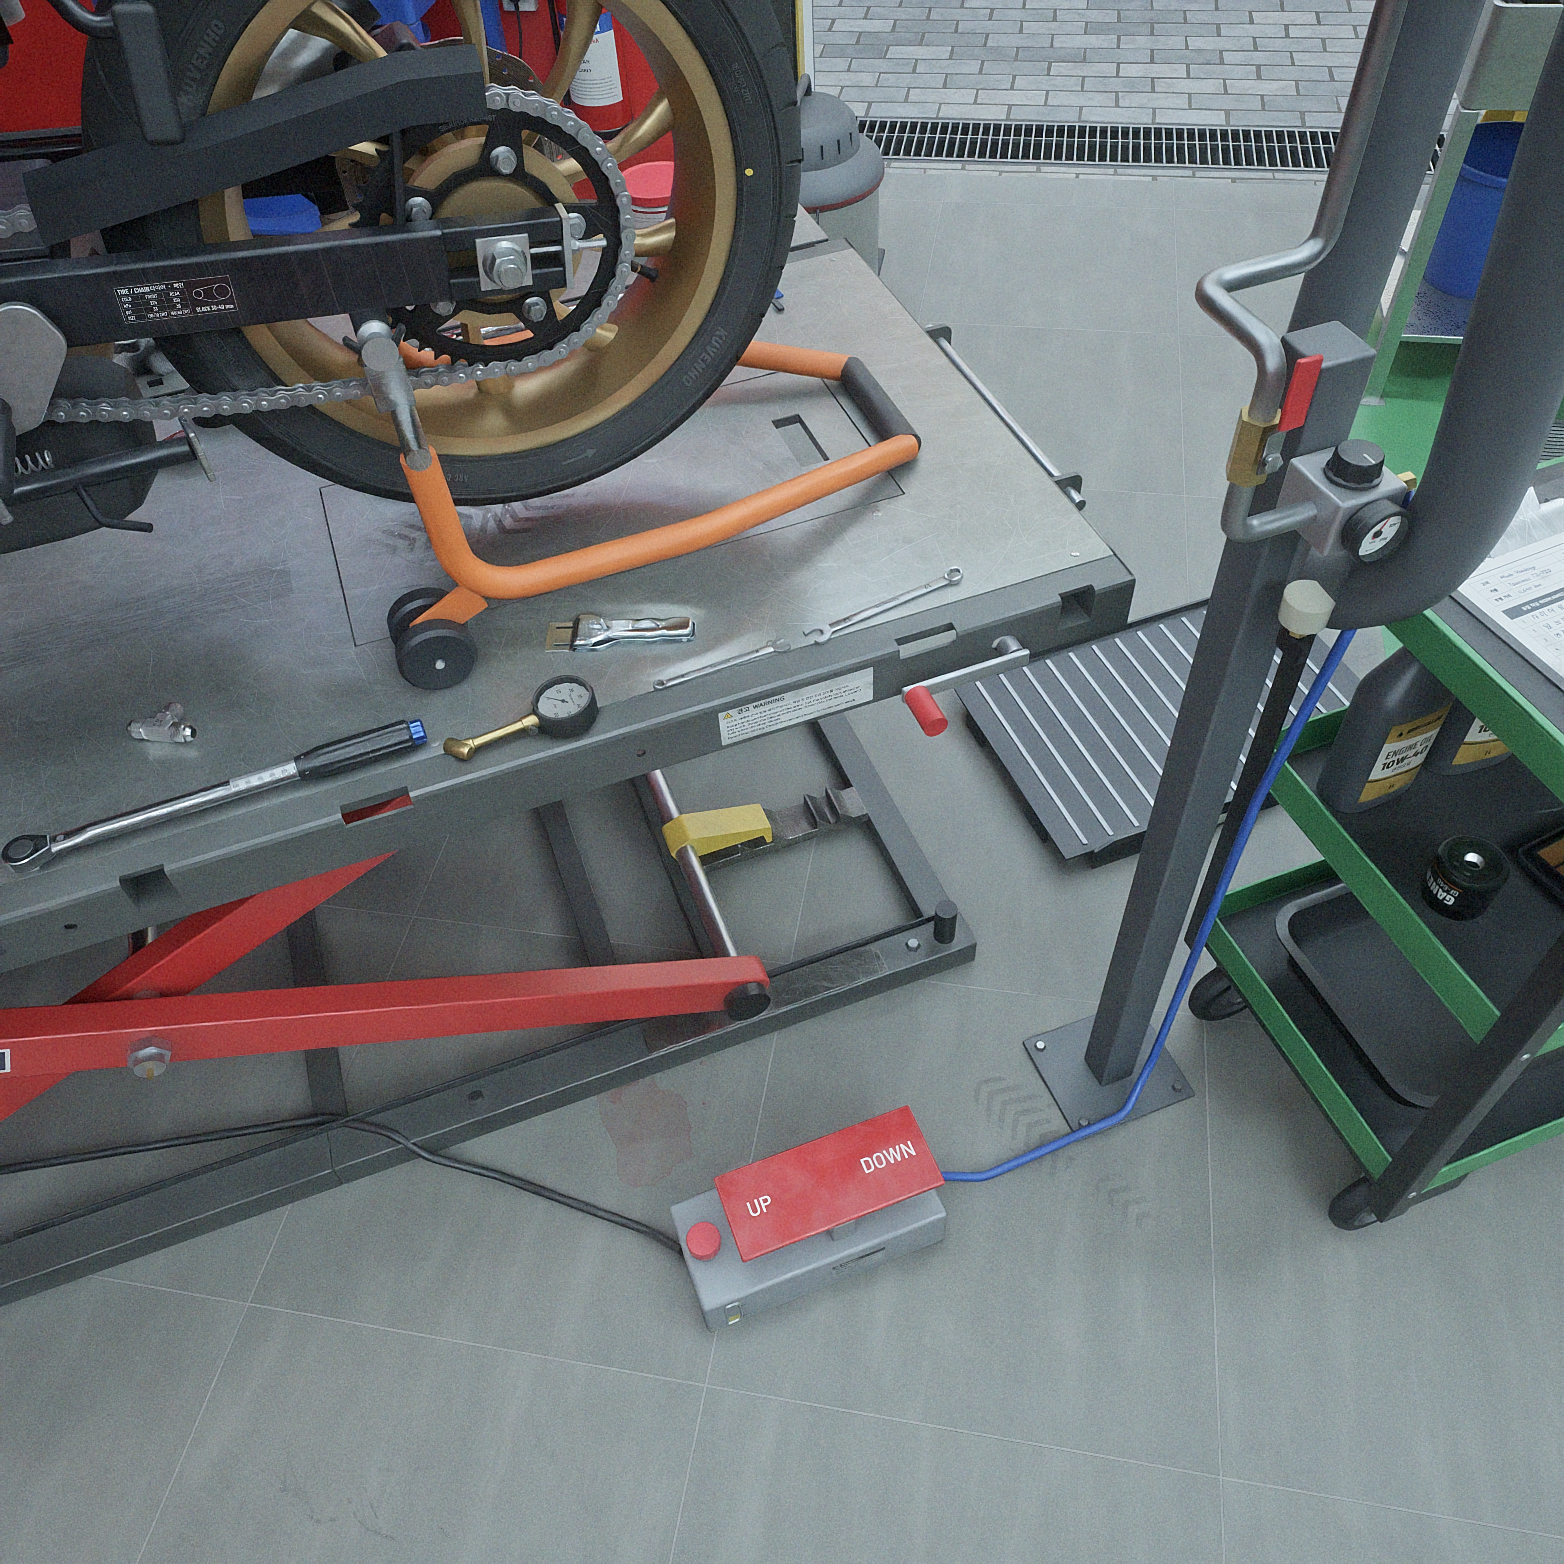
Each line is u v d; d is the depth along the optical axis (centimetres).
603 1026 187.8
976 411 150.1
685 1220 159.9
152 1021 141.8
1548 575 113.9
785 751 220.4
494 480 129.3
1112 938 193.0
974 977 189.9
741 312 125.4
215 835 114.9
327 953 198.5
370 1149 171.9
